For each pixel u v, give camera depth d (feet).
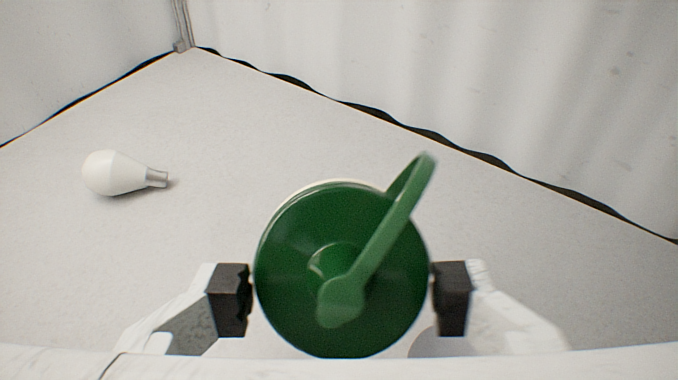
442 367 0.274
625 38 1.365
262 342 1.350
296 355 1.320
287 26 2.288
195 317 0.387
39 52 2.056
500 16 1.585
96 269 1.535
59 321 1.377
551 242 1.637
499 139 1.934
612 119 1.565
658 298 1.443
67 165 1.945
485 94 1.820
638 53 1.375
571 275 1.526
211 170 1.923
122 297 1.454
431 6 1.727
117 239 1.637
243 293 0.422
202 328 0.397
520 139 1.836
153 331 0.346
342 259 0.414
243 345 1.341
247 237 1.654
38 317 1.383
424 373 0.270
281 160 1.973
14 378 0.266
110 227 1.680
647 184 1.588
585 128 1.635
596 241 1.638
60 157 1.986
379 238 0.351
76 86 2.311
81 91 2.349
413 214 1.743
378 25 1.958
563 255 1.592
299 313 0.454
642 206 1.645
